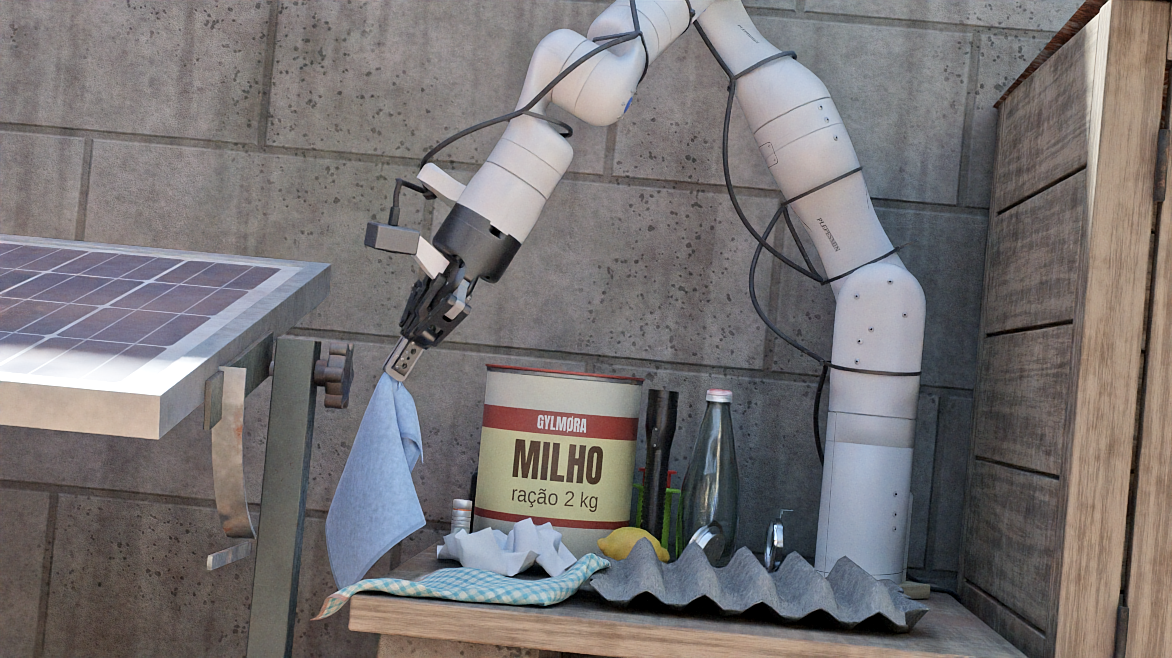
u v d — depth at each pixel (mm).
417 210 2347
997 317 2161
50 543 2358
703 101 2333
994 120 2315
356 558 1874
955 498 2306
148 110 2366
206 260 2144
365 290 2347
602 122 1917
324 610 1698
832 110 2115
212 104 2362
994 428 2112
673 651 1661
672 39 2016
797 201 2129
